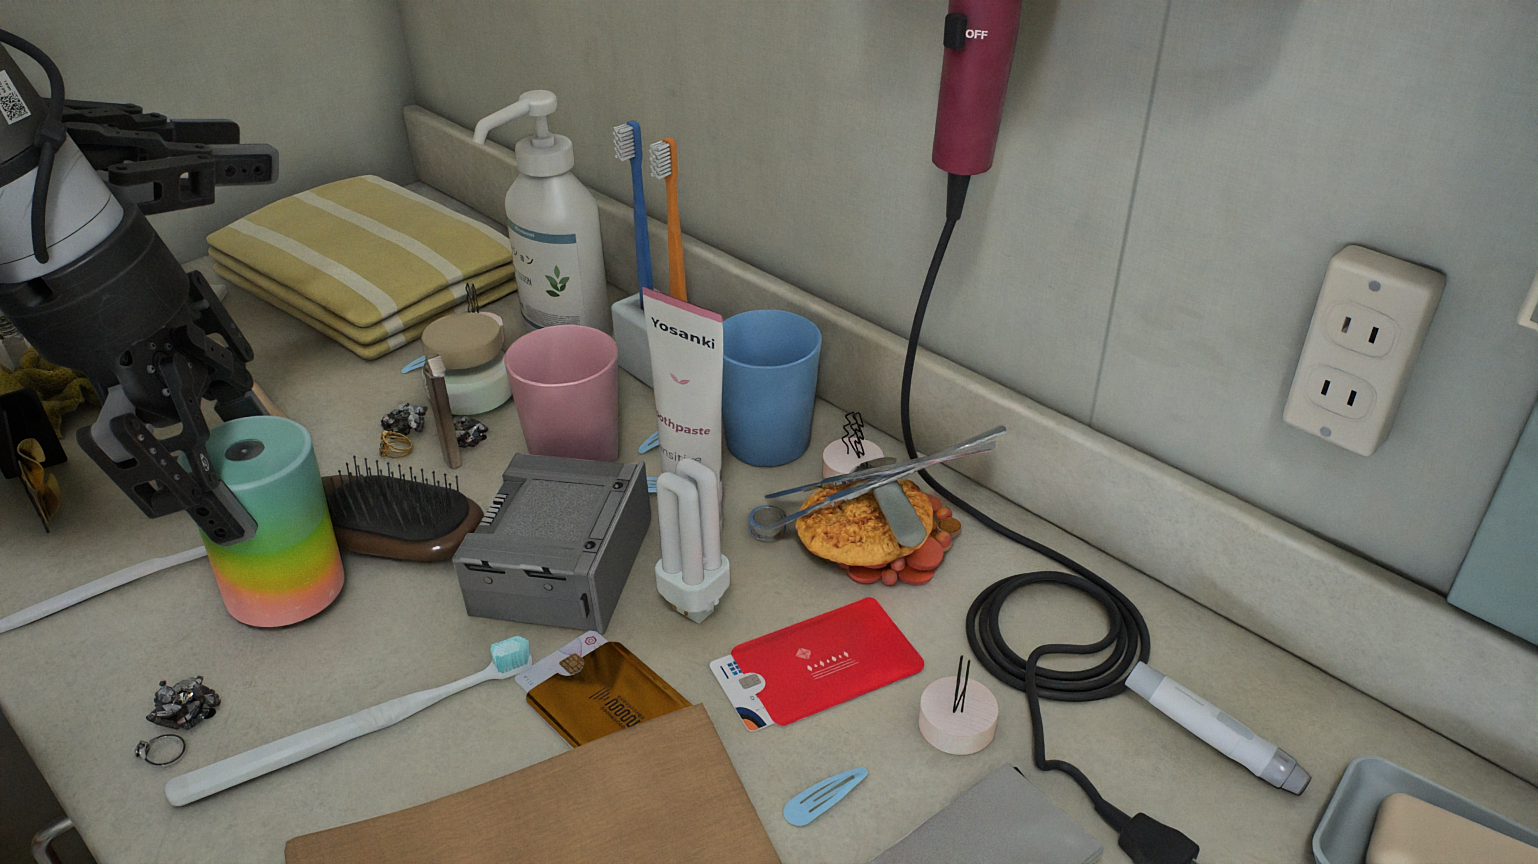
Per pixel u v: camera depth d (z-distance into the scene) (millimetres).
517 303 975
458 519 726
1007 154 671
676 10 816
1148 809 581
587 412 748
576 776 589
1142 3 575
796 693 638
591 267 880
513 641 651
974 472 778
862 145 747
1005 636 674
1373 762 586
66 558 729
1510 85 480
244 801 586
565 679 646
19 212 507
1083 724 623
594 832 565
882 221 764
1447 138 505
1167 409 669
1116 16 588
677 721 613
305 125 1067
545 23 931
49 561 727
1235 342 620
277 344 926
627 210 944
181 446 584
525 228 864
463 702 637
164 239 1019
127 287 541
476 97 1053
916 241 750
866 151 747
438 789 592
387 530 717
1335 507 620
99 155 605
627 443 821
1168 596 699
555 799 579
